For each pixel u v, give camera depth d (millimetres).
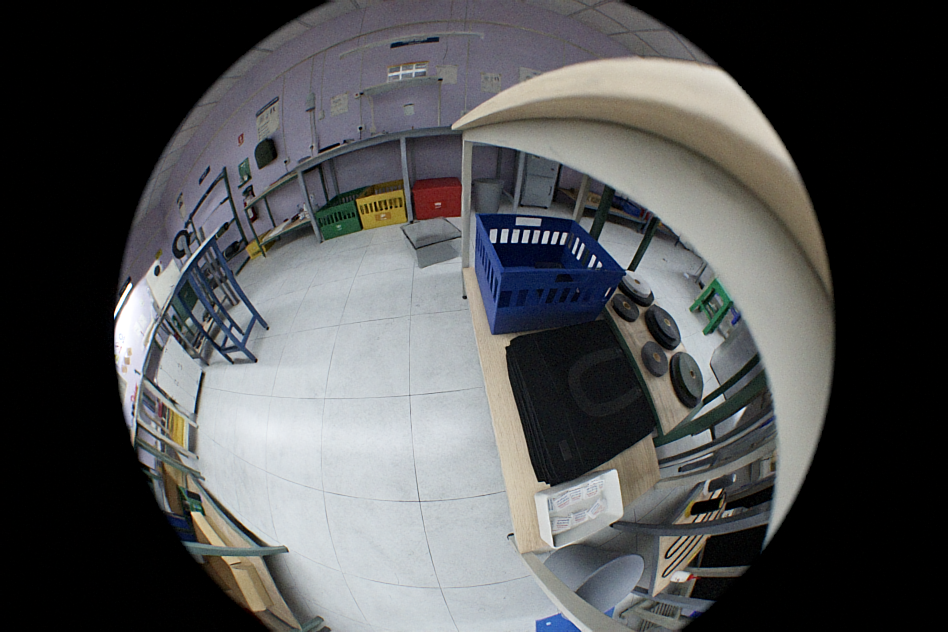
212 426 361
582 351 534
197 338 510
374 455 593
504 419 518
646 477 372
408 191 1372
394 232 1509
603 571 216
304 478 470
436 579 309
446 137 1500
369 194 1595
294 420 609
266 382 681
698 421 323
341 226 1464
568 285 541
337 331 903
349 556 304
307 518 357
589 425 410
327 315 963
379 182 1768
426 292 1075
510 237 777
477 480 572
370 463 573
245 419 521
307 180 1379
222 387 562
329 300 1032
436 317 976
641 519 383
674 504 361
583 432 401
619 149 54
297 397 674
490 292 623
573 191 1931
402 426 671
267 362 749
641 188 55
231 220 942
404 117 1194
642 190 55
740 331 510
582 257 730
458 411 720
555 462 362
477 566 361
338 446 589
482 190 1545
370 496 496
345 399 707
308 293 1073
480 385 784
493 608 205
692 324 1069
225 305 1026
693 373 556
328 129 977
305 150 1047
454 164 1790
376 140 937
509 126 159
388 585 249
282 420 592
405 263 1234
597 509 320
